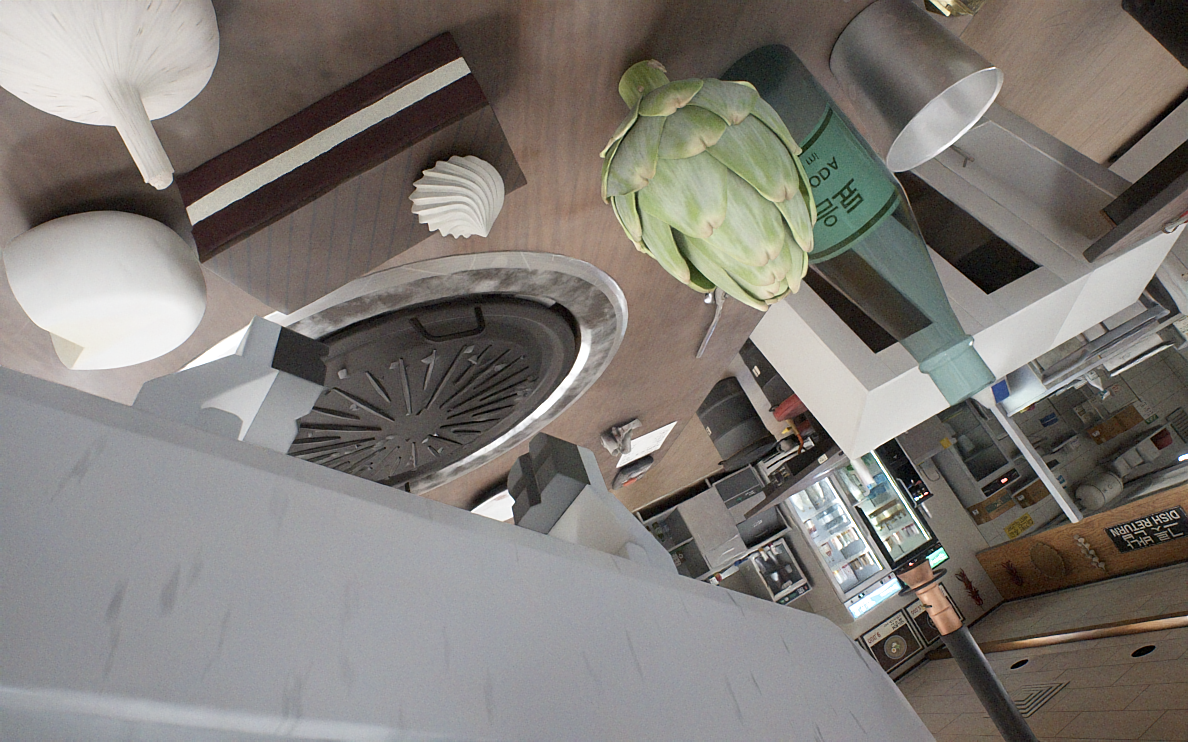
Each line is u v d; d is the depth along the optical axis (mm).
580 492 152
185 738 58
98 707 54
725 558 6498
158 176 170
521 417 643
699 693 102
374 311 380
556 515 154
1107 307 2040
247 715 60
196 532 71
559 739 80
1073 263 1817
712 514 6674
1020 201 1989
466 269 389
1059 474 8645
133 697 55
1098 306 1998
